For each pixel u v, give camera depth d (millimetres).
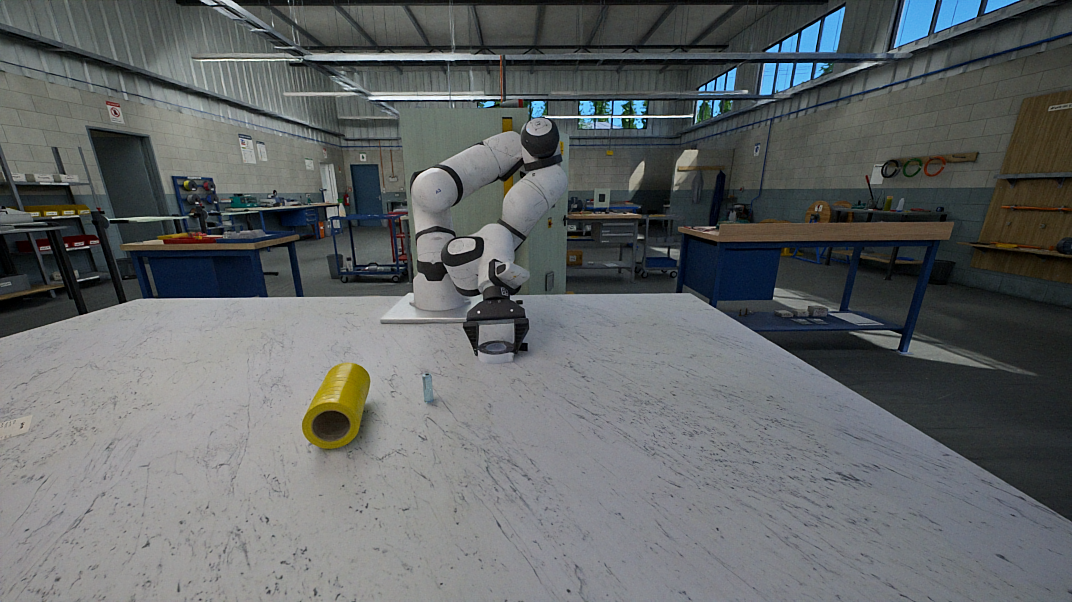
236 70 8199
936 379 2495
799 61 5354
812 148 7319
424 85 12587
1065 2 3859
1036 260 4161
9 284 4140
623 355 832
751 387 693
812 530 402
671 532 401
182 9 6901
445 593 342
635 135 13112
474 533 402
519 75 12547
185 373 764
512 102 2394
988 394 2309
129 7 5954
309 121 11034
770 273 2780
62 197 5049
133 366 797
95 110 5456
